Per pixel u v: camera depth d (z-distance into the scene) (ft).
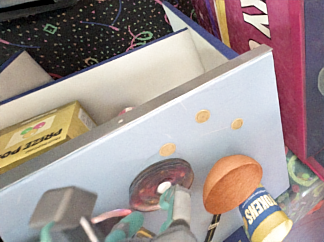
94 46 3.149
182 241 0.439
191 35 2.219
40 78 2.761
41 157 0.787
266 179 1.674
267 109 1.277
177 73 2.361
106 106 2.098
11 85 2.232
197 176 1.203
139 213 0.747
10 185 0.710
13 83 2.273
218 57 1.588
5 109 1.690
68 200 0.354
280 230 1.395
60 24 2.834
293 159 2.623
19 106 1.729
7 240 0.774
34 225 0.330
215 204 1.193
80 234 0.368
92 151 0.804
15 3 1.965
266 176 1.651
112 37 3.224
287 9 1.333
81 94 1.930
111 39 3.228
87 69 1.879
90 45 3.117
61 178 0.786
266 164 1.567
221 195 1.253
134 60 2.050
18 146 1.513
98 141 0.807
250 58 1.055
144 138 0.903
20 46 2.724
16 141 1.564
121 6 3.111
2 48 2.646
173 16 2.820
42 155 0.794
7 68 2.298
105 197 0.928
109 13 3.070
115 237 0.627
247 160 1.119
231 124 1.160
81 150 0.787
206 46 1.795
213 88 0.986
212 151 1.177
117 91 2.092
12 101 1.692
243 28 2.083
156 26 3.500
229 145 1.234
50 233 0.862
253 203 1.346
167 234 0.453
